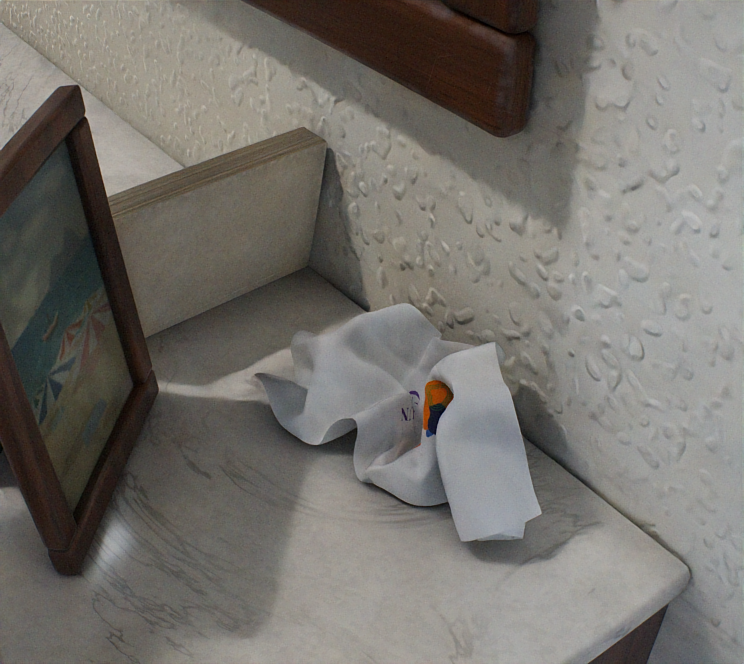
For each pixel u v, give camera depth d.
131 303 0.603
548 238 0.563
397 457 0.603
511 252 0.591
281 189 0.692
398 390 0.617
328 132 0.696
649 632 0.581
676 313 0.507
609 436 0.576
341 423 0.602
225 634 0.507
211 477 0.593
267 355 0.683
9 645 0.491
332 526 0.568
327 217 0.732
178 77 0.842
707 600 0.552
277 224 0.710
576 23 0.493
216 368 0.670
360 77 0.647
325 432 0.614
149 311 0.676
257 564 0.544
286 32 0.695
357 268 0.724
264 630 0.510
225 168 0.658
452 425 0.540
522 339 0.609
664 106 0.469
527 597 0.532
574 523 0.575
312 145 0.689
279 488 0.589
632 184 0.502
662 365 0.526
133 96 0.924
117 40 0.914
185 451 0.609
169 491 0.583
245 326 0.706
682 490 0.542
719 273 0.476
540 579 0.542
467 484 0.540
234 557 0.547
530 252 0.578
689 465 0.533
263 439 0.620
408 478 0.570
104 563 0.538
